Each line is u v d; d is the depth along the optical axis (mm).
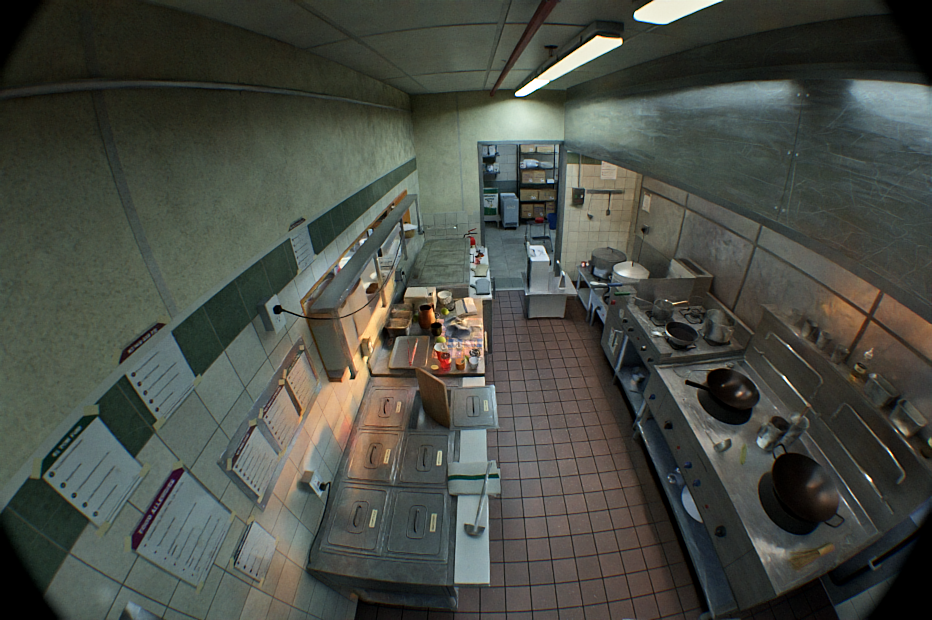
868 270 494
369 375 1978
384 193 2423
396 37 1145
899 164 367
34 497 225
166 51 486
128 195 465
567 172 3755
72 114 312
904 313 788
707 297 2397
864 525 772
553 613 1343
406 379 1948
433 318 2331
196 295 675
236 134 791
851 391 1040
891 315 861
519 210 7091
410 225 3049
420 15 911
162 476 502
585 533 1746
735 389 1647
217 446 692
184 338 629
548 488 2073
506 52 1538
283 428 1004
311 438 1201
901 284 401
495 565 1631
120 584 318
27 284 271
